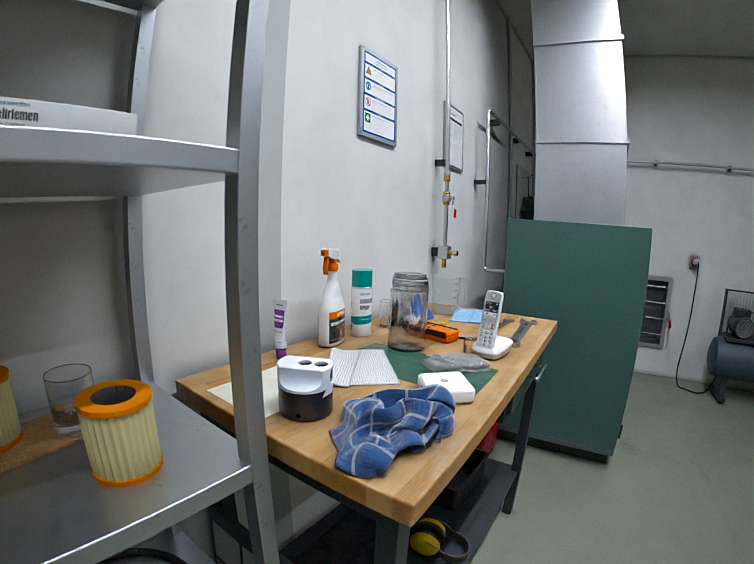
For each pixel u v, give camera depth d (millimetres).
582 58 1748
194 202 793
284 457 571
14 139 220
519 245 1923
